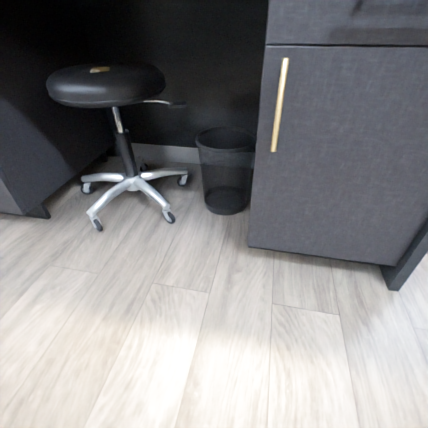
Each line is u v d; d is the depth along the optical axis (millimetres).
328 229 682
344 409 529
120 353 618
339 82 471
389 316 688
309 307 710
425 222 618
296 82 485
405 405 534
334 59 451
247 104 1135
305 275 795
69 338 647
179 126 1261
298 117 523
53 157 1001
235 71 1064
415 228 628
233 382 568
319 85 480
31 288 764
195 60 1068
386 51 431
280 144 565
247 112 1156
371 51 435
